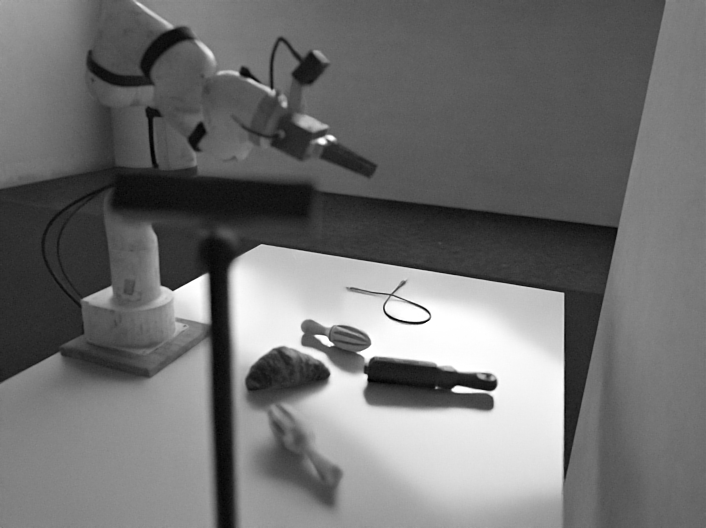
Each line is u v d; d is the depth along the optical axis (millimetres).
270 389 909
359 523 649
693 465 587
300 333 1107
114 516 641
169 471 716
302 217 327
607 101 5202
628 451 895
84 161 6781
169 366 962
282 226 336
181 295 1258
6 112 5719
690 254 723
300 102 752
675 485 635
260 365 904
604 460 1086
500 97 5499
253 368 909
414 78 5717
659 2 4850
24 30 5770
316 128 758
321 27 5878
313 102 6147
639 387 890
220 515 413
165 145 997
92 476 701
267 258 1529
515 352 1075
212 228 346
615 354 1152
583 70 5193
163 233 4553
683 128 873
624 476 895
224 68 6379
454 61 5542
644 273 992
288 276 1405
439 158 5870
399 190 6116
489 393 930
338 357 1022
